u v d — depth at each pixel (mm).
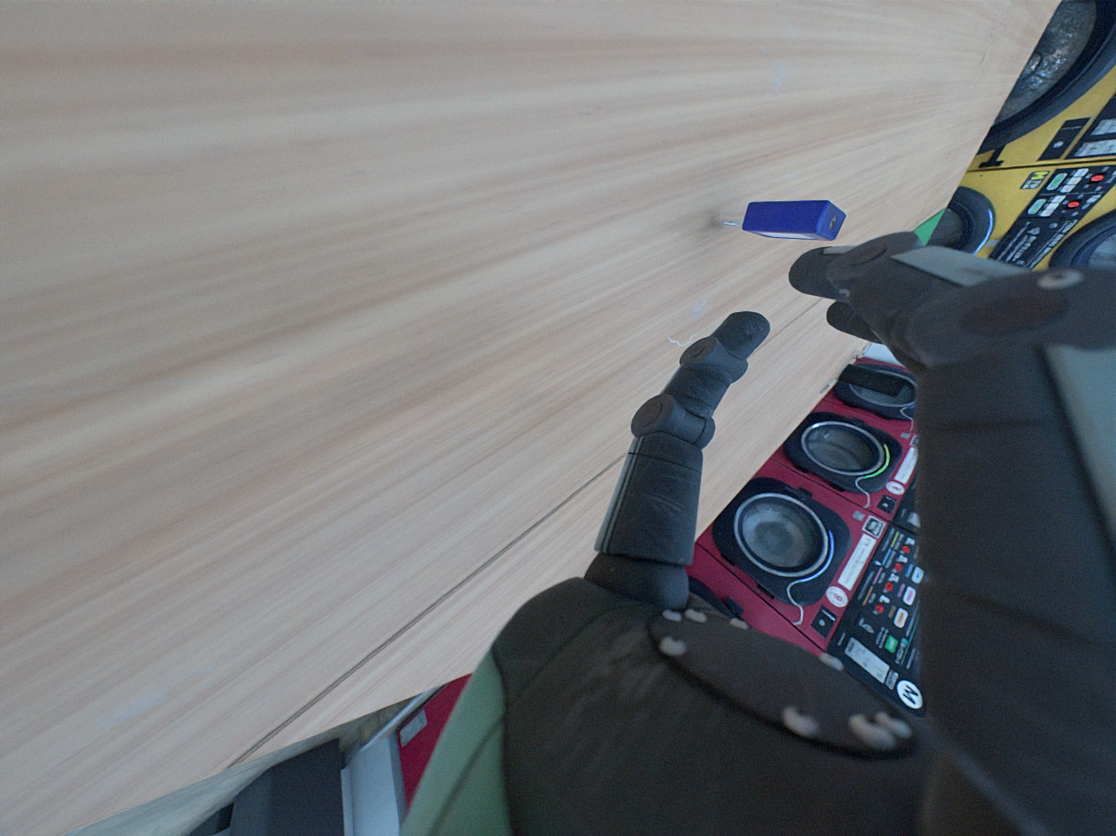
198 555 99
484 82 88
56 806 107
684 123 140
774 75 162
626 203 140
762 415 568
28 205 56
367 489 126
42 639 84
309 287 85
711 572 1665
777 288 311
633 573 52
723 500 760
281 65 65
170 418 80
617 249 150
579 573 339
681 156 148
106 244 62
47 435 69
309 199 77
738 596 1558
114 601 91
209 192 67
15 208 55
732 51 138
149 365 73
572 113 107
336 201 80
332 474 114
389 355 107
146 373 74
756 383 434
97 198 59
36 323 62
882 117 276
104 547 84
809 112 199
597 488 265
